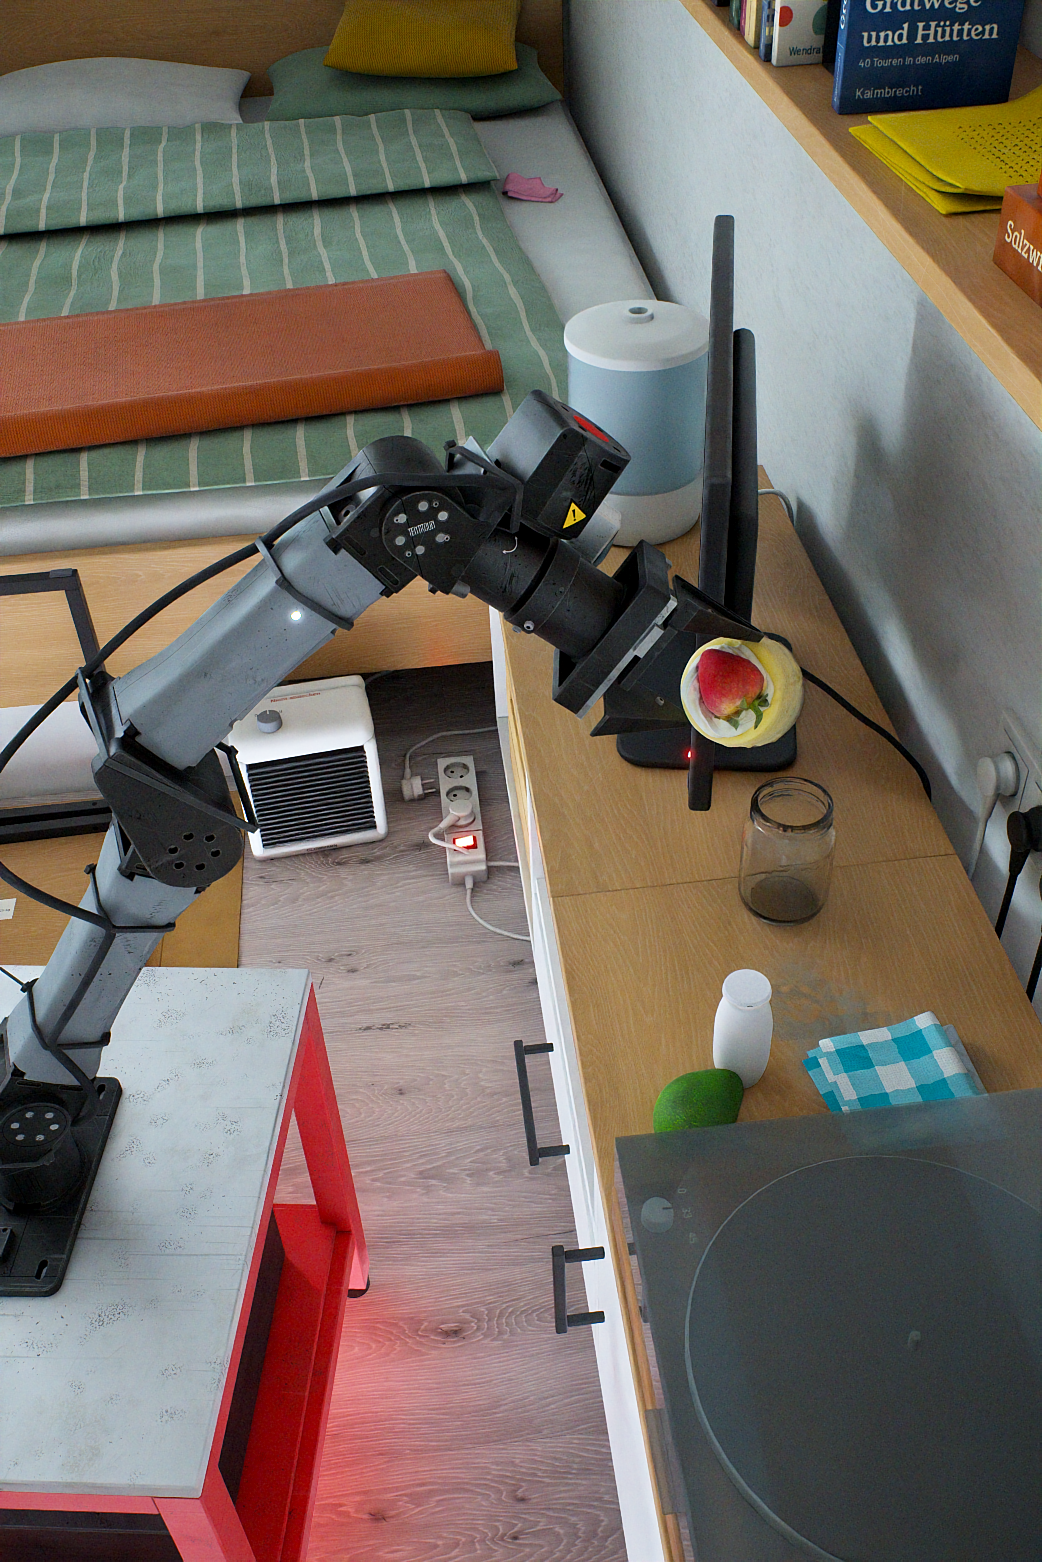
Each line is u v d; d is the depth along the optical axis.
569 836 1.339
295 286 2.393
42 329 2.250
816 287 1.679
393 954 1.934
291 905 2.012
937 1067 1.105
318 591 0.819
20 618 1.978
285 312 2.267
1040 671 1.172
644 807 1.366
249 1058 1.174
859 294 1.528
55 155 2.850
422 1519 1.374
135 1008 1.220
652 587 0.857
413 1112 1.735
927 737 1.457
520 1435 1.432
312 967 1.921
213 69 3.301
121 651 2.031
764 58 1.070
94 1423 0.947
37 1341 0.993
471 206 2.635
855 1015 1.162
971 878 1.312
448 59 3.040
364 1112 1.738
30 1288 1.013
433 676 2.413
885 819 1.340
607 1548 1.348
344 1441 1.434
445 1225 1.616
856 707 1.471
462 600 2.040
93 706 0.855
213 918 1.990
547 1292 1.549
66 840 2.098
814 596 1.629
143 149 2.860
